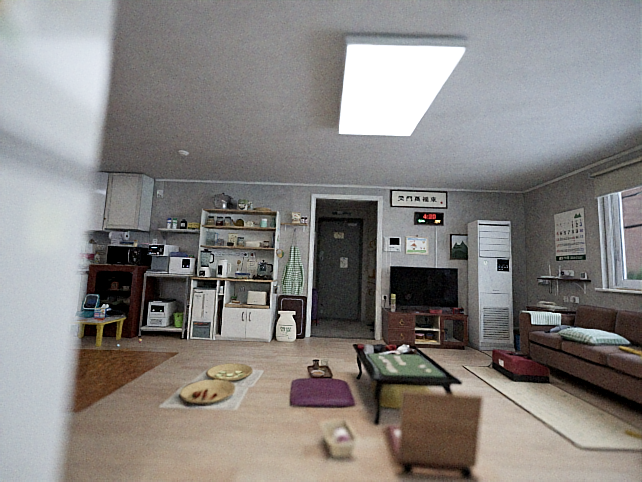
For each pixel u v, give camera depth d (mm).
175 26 1645
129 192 4304
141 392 2277
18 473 592
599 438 1851
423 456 1451
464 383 2726
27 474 610
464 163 3503
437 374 2024
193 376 2643
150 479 1365
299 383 2439
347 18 1550
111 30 1691
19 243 577
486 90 2108
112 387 2334
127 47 1820
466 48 1635
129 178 4325
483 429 1923
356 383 2626
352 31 1633
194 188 4600
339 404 2155
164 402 2124
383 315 4276
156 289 4451
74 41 684
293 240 4500
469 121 2541
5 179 548
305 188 4579
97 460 1482
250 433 1774
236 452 1588
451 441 1435
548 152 3107
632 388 2139
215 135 3005
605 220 3264
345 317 6063
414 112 2316
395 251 4431
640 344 2524
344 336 4454
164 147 3367
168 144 3278
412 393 1420
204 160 3736
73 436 1675
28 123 586
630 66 1818
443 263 4437
